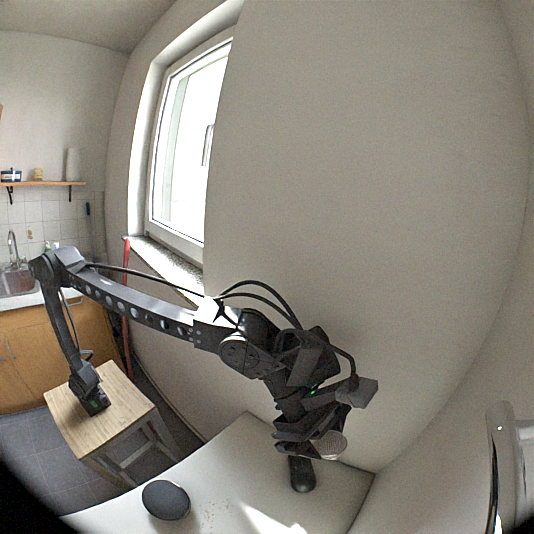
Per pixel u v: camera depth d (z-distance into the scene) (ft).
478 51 0.538
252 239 1.280
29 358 1.290
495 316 0.601
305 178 1.064
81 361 0.964
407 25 0.691
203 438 2.475
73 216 3.422
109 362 1.641
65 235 3.261
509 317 0.491
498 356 0.457
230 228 1.380
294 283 1.138
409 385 0.802
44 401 1.257
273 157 1.161
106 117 3.686
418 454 0.566
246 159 1.270
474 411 0.410
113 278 4.110
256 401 1.438
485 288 0.637
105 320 3.003
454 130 0.678
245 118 1.262
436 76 0.678
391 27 0.736
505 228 0.590
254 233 1.268
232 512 0.466
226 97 1.357
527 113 0.468
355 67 0.870
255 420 1.416
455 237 0.713
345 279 0.983
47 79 1.951
